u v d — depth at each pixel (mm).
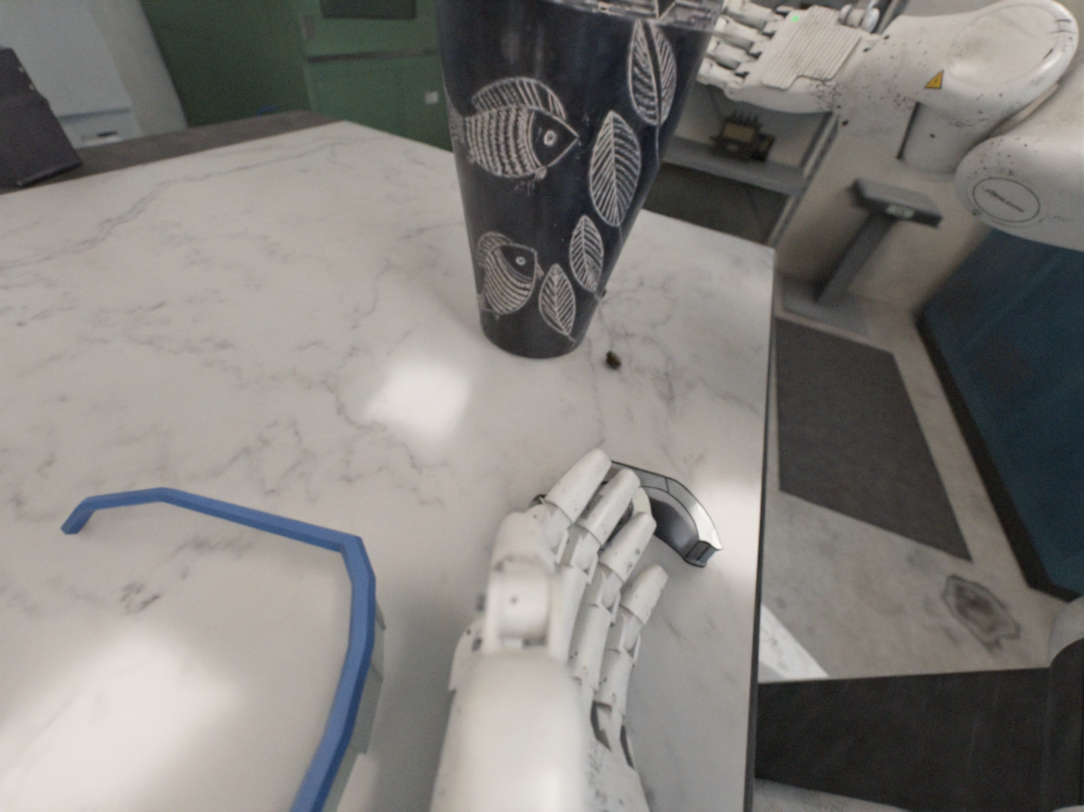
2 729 140
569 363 316
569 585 150
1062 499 1259
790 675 656
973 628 1163
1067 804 200
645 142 206
